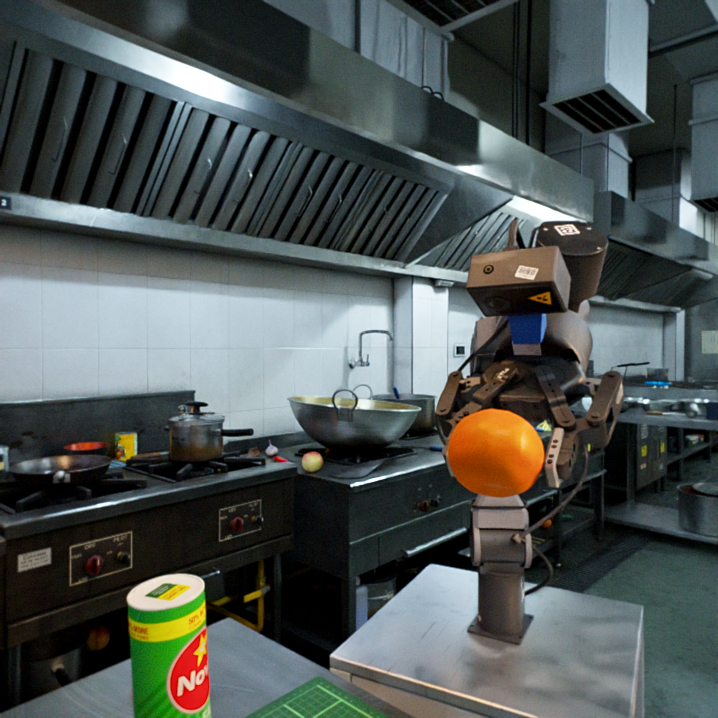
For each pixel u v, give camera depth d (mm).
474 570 2993
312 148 2416
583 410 4205
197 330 2607
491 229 3660
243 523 1907
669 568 3500
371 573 2531
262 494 2001
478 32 4043
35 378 2125
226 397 2724
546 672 760
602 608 944
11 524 1425
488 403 460
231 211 2416
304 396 2862
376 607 2438
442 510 2552
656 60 4465
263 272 2874
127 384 2375
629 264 5461
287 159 2383
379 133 2081
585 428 408
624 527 4270
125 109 1892
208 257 2644
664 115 5518
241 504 1936
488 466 374
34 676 1774
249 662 754
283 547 2064
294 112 2290
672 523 3995
